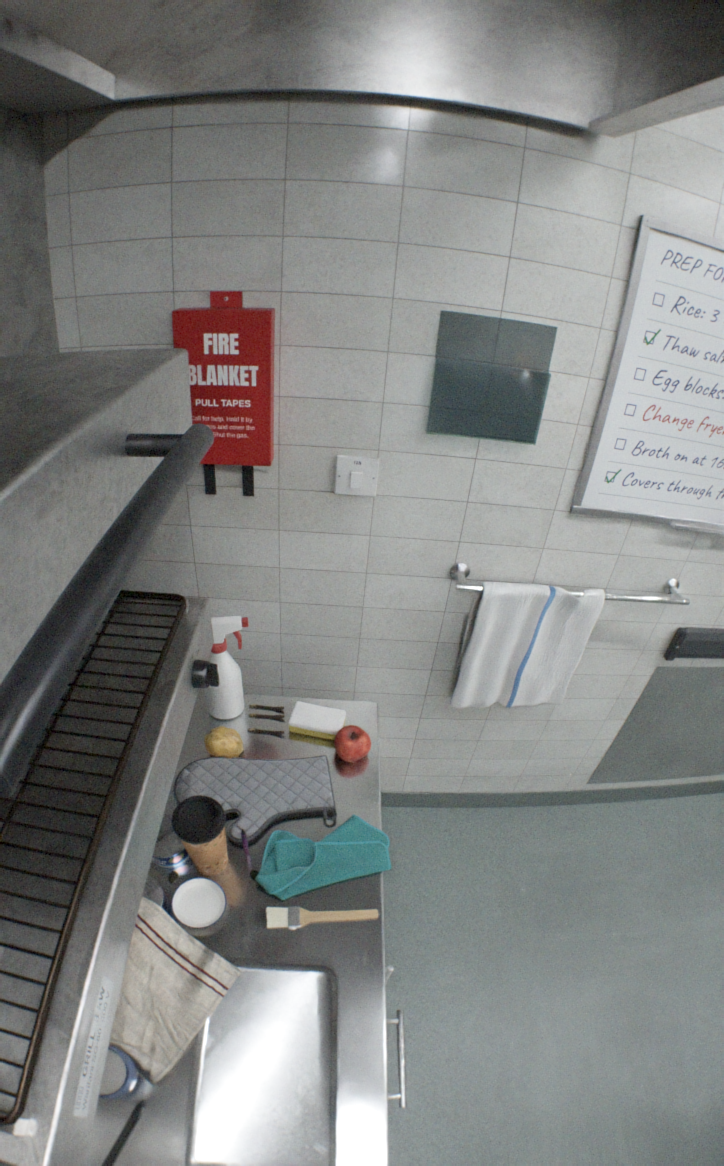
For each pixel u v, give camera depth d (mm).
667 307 841
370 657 1374
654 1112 923
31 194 690
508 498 1101
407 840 1696
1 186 607
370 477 1067
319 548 1181
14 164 618
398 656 1371
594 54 558
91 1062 268
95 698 509
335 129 695
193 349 879
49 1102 216
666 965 1296
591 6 506
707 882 1526
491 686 1308
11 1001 265
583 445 1023
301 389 971
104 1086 497
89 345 907
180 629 608
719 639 1311
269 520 1140
